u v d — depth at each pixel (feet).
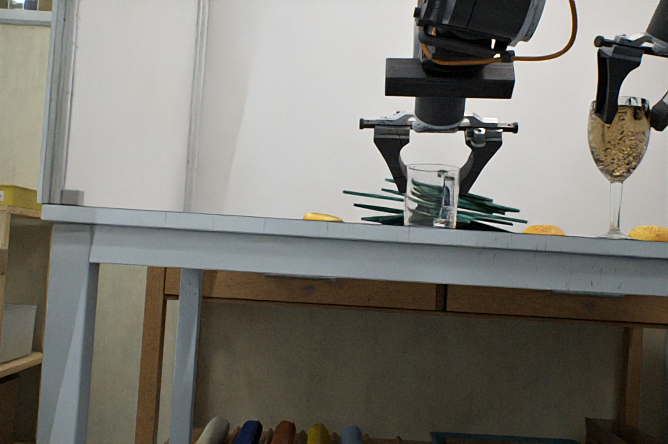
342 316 7.654
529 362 7.642
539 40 5.504
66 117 2.617
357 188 5.413
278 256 2.641
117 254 2.628
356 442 6.480
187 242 2.636
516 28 1.752
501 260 2.661
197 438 6.802
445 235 2.627
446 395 7.619
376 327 7.650
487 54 2.063
